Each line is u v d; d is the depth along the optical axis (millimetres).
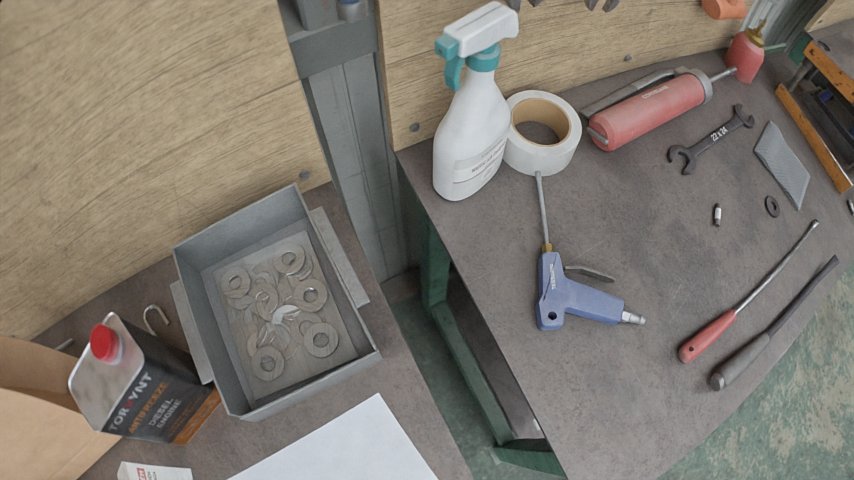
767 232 579
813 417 1189
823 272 528
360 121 726
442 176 548
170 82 346
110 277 525
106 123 333
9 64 212
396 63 477
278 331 518
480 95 449
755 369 496
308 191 601
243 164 494
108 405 305
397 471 467
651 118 596
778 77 811
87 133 324
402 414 493
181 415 424
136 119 355
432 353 1362
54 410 323
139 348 327
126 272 538
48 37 216
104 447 435
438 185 574
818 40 601
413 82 516
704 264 559
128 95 325
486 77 430
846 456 1115
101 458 444
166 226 511
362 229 1047
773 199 597
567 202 594
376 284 551
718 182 612
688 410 483
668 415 483
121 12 246
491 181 606
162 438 409
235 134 449
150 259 546
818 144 696
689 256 564
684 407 485
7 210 308
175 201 484
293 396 459
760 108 687
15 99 234
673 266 559
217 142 444
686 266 558
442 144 500
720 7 516
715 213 584
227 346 517
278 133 481
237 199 542
